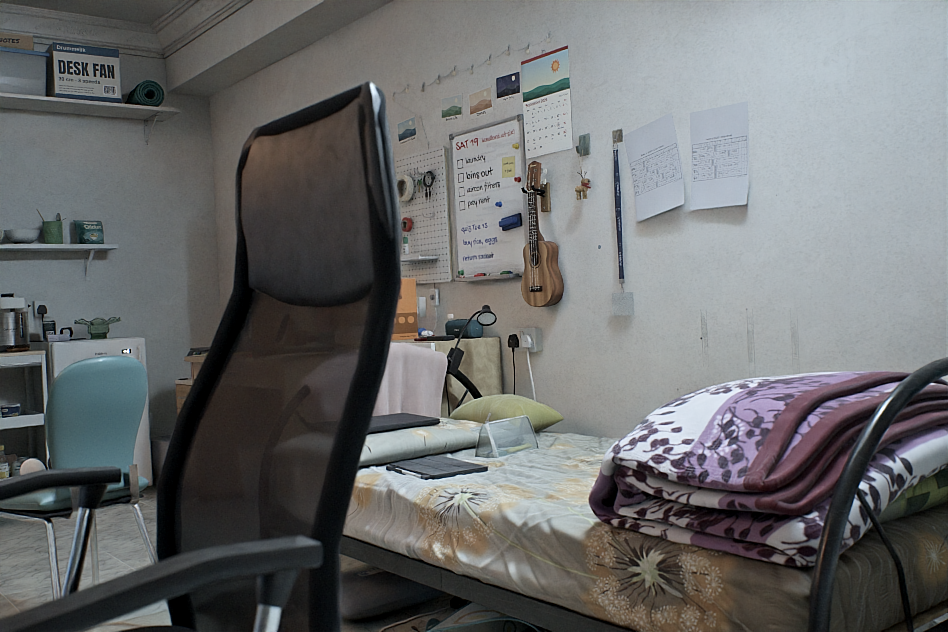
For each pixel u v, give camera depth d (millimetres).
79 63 5007
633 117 3043
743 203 2704
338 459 920
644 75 2997
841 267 2492
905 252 2353
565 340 3347
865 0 2403
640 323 3062
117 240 5387
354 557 2475
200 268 5689
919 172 2315
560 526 1893
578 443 2887
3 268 5015
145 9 5134
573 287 3301
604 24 3123
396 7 4089
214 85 5462
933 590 1690
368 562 2419
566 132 3285
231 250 5593
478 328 3593
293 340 1203
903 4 2326
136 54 5455
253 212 1252
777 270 2647
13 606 3107
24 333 4853
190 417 1266
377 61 4230
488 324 3395
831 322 2523
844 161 2471
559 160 3326
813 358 2571
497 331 3648
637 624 1693
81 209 5267
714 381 2838
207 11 4968
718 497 1593
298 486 1041
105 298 5340
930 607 1734
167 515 1248
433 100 3906
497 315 3643
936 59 2269
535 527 1942
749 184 2706
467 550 2091
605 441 2913
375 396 951
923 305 2324
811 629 1406
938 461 1714
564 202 3316
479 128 3654
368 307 985
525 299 3398
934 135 2282
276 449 1123
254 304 1284
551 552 1896
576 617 1809
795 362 2616
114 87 5109
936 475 1806
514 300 3558
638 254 3054
